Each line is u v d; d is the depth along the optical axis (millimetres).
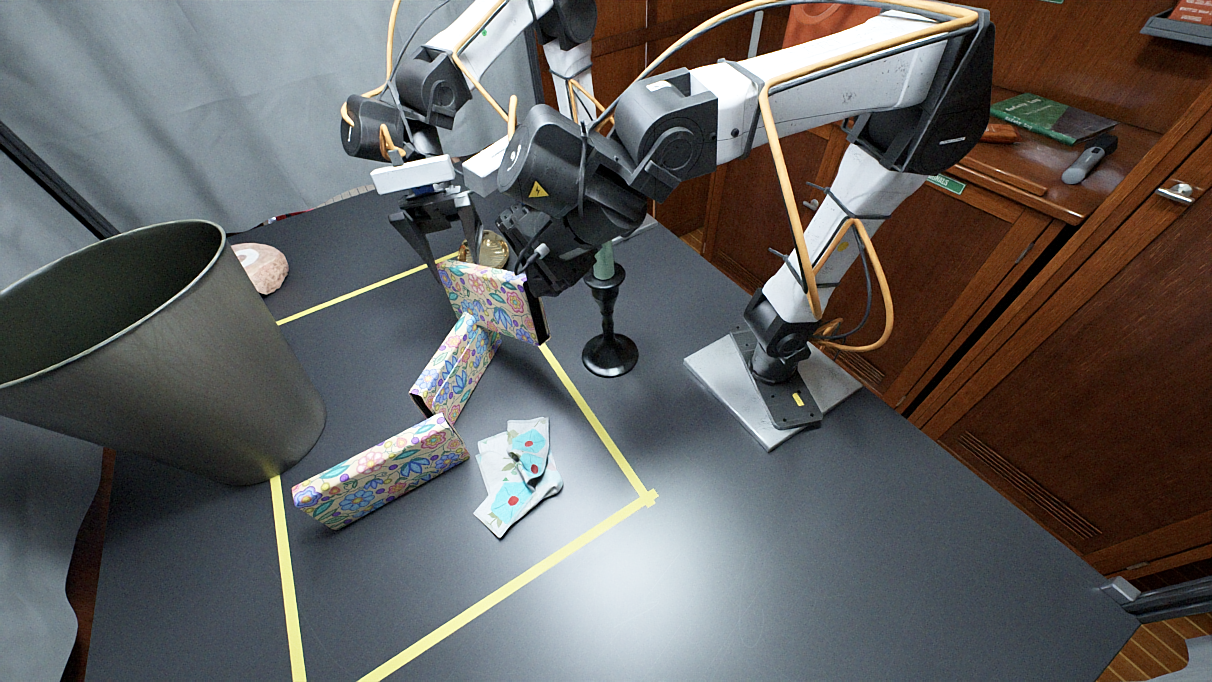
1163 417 879
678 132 319
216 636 511
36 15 724
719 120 328
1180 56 932
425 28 1010
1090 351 933
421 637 498
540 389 706
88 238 900
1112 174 911
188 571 560
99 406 435
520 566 539
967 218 1022
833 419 640
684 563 530
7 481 541
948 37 303
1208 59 904
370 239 1000
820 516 555
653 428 649
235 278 512
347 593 532
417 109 623
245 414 549
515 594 520
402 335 801
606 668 470
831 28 1234
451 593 525
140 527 601
